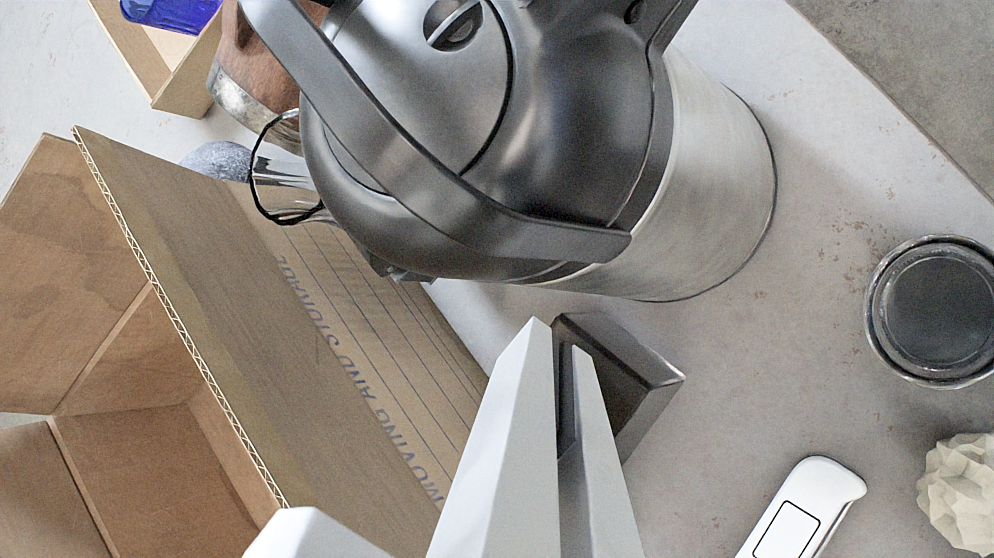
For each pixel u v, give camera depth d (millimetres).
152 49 840
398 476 474
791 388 547
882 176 524
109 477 673
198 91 782
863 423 524
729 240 489
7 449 625
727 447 566
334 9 337
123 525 649
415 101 305
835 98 539
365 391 519
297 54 274
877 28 1202
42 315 579
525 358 131
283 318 499
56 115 936
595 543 97
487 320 656
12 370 604
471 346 662
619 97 308
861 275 528
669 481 584
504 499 93
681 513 579
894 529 512
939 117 1158
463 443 557
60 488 632
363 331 568
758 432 556
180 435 766
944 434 500
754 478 556
